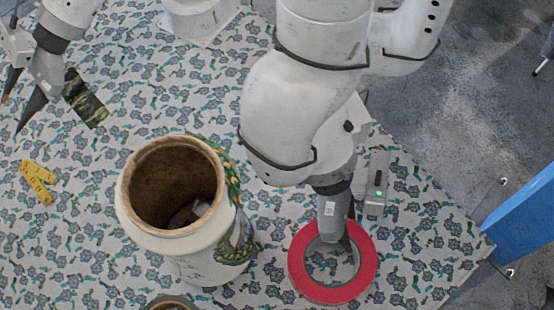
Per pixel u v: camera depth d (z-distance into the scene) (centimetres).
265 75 36.9
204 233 43.4
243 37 85.0
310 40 33.8
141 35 86.2
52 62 51.5
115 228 68.6
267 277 65.0
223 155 47.5
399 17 47.8
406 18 45.8
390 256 65.9
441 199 69.7
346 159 50.2
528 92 183.6
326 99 37.8
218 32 85.1
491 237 142.3
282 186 47.2
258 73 37.5
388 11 204.6
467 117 178.0
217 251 52.7
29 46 47.5
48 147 75.4
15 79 56.9
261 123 38.6
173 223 60.6
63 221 69.1
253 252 66.7
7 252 66.6
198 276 59.2
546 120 176.9
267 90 36.6
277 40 36.6
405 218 68.5
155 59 83.3
